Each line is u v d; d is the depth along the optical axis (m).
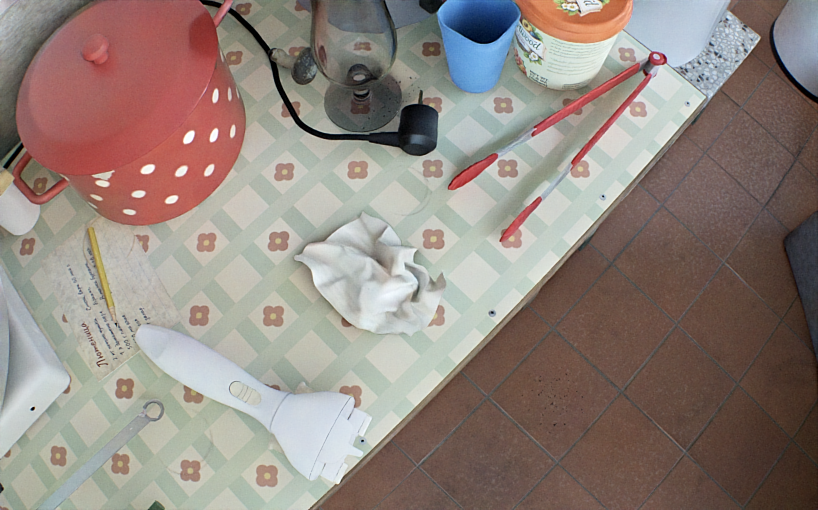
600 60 0.610
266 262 0.598
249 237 0.607
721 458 1.281
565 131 0.636
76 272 0.598
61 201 0.625
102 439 0.546
